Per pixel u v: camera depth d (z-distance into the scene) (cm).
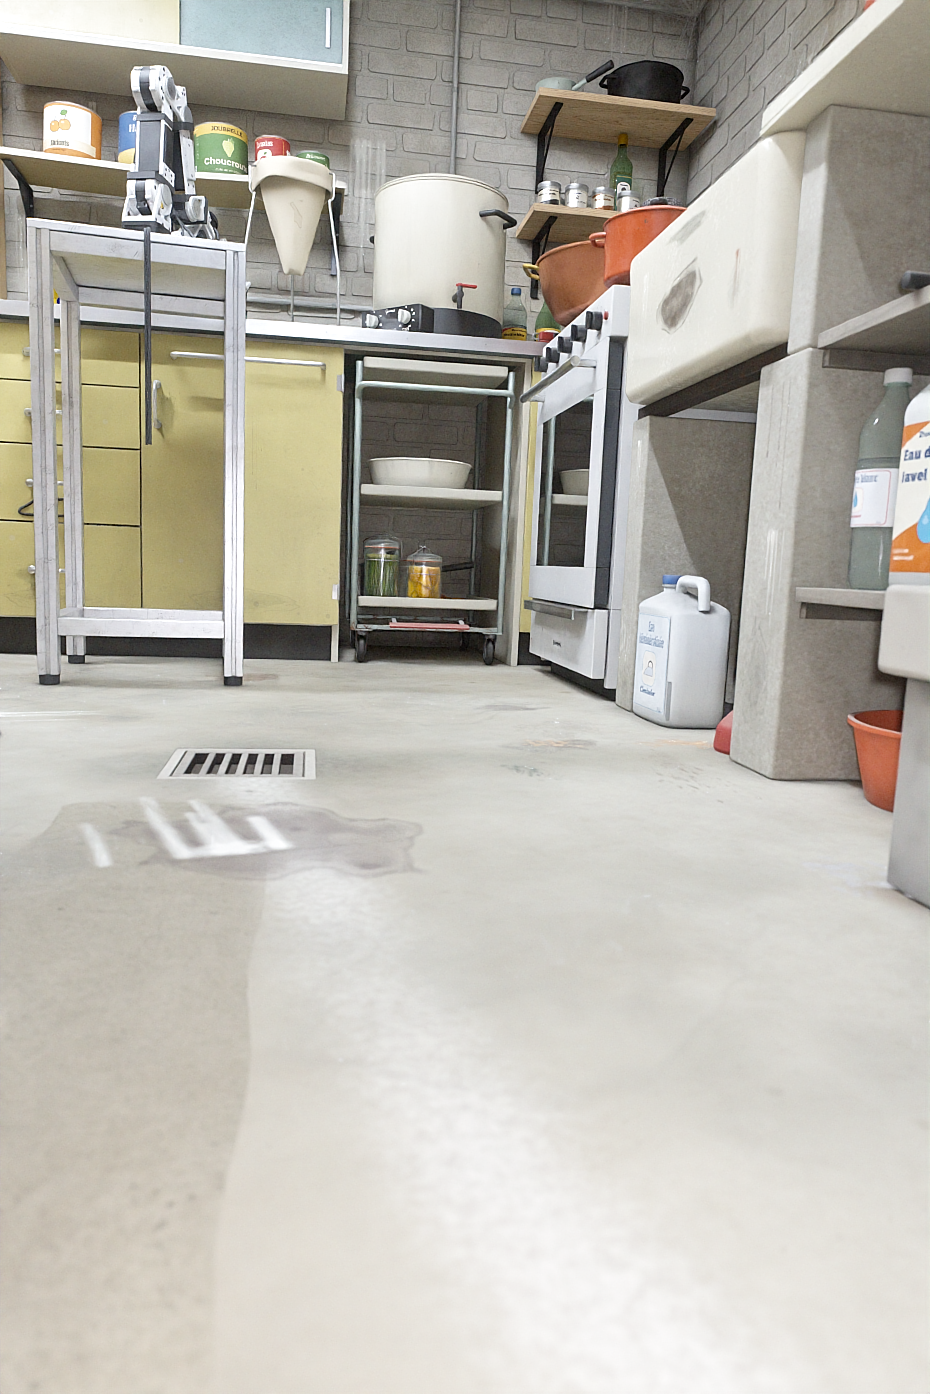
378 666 258.0
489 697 206.0
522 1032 58.3
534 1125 48.6
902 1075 55.0
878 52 109.1
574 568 215.7
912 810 85.4
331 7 263.6
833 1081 54.1
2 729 148.1
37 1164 43.9
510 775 129.9
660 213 195.2
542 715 183.9
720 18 291.3
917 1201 43.9
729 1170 45.6
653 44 307.7
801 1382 33.7
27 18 251.4
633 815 111.3
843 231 123.4
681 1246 40.3
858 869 93.9
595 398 201.9
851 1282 38.7
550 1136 47.8
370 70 295.7
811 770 134.0
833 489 128.4
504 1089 51.9
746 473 189.3
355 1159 45.3
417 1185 43.6
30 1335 34.4
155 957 66.8
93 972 64.1
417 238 250.8
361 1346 34.5
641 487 187.4
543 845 97.8
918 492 109.1
